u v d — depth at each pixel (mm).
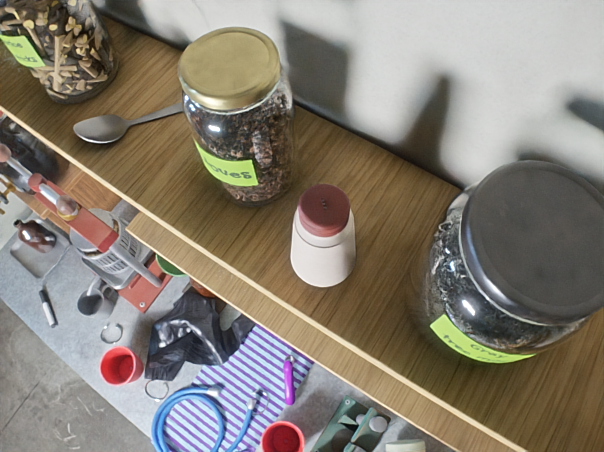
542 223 249
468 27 281
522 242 244
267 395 1130
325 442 1068
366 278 392
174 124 477
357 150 452
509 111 319
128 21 555
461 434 627
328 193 307
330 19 351
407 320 374
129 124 476
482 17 268
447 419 638
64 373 1980
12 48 409
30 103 505
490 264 239
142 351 1196
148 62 522
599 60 239
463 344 297
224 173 366
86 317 1243
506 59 283
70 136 477
